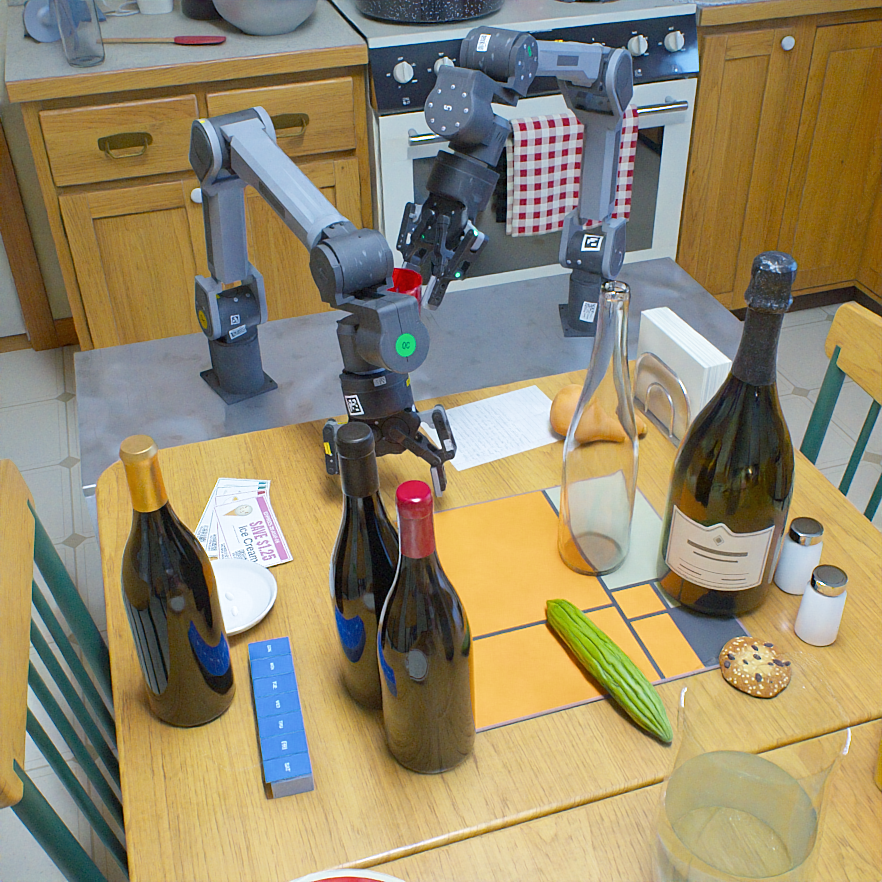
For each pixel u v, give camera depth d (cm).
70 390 286.5
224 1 220.8
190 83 215.3
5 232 282.0
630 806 91.8
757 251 285.1
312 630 109.4
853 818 90.5
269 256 243.8
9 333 308.3
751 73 254.9
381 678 90.2
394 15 227.1
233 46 222.2
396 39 224.2
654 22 239.1
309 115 228.2
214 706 99.0
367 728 99.1
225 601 112.0
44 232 286.6
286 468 131.7
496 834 89.9
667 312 135.4
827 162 277.8
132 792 93.9
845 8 250.3
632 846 88.7
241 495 127.2
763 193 275.2
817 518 122.2
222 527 122.4
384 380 114.3
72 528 240.1
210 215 136.5
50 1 218.8
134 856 88.8
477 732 98.3
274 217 238.8
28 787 85.7
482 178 120.0
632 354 161.9
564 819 90.9
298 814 91.8
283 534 121.6
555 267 262.5
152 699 98.6
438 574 83.8
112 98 216.3
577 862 87.6
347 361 115.1
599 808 91.7
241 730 99.2
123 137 219.0
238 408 152.0
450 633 85.6
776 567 113.3
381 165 234.2
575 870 87.1
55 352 302.8
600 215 156.0
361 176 241.7
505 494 126.8
